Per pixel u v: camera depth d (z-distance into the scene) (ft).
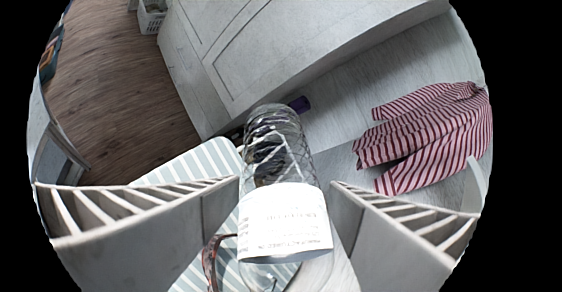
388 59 2.448
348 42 1.414
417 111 1.486
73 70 1.799
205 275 0.578
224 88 2.650
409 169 1.022
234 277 0.706
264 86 2.200
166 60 3.481
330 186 0.300
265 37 1.914
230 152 0.989
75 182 1.411
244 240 0.249
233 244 0.792
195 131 3.900
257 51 2.068
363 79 2.980
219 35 2.279
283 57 1.901
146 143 3.003
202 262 0.628
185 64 2.862
